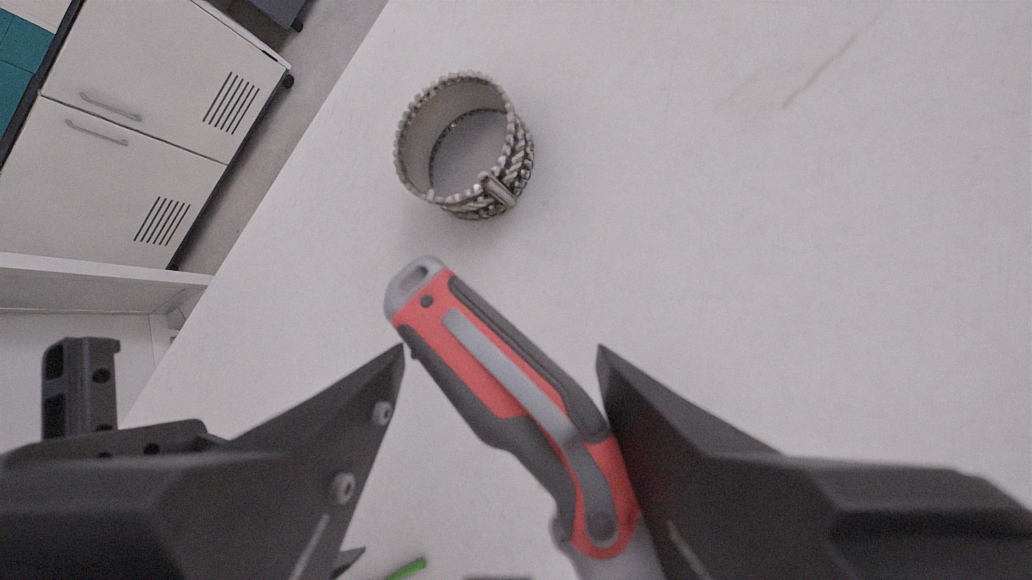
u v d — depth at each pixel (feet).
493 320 0.385
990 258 0.405
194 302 5.749
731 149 0.514
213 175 5.328
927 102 0.440
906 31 0.456
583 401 0.352
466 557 0.588
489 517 0.581
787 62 0.501
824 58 0.485
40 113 3.786
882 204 0.445
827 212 0.465
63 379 0.407
